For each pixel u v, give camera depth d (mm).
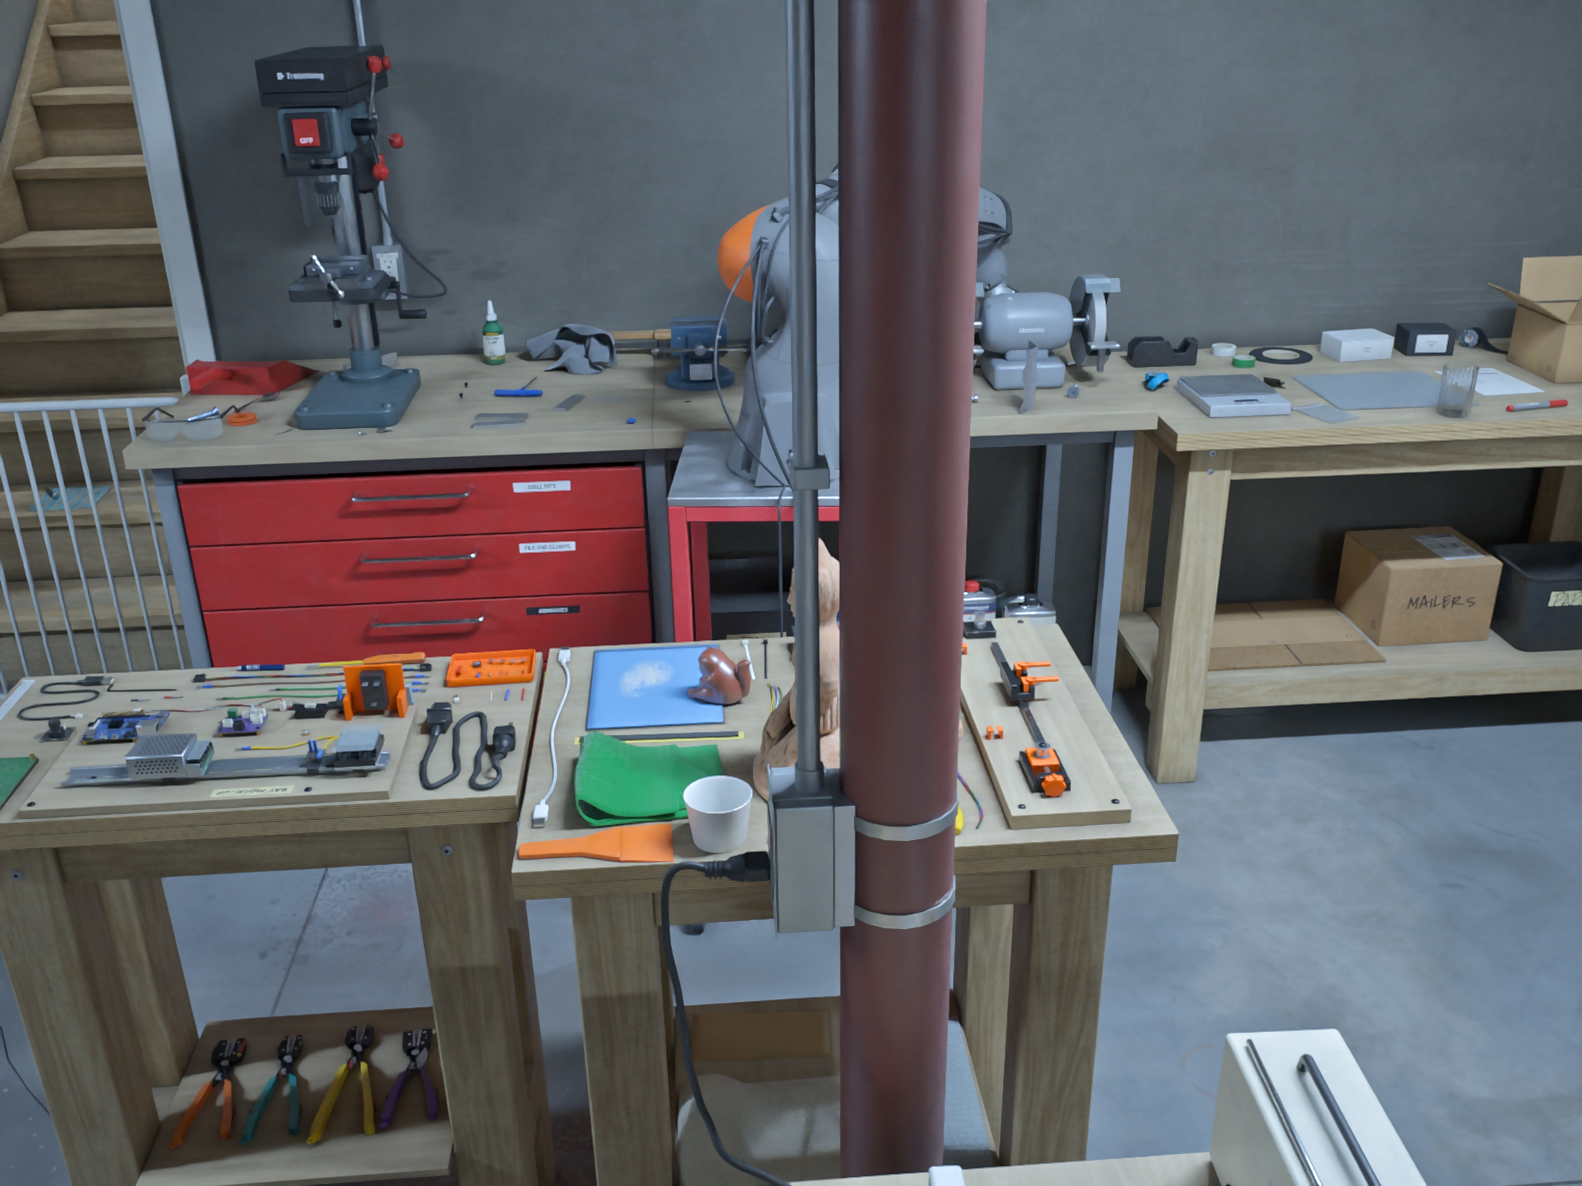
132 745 1689
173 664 3796
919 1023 1134
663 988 2012
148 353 4197
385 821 1599
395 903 2878
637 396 2968
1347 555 3499
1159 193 3291
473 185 3166
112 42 4756
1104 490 3584
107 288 4354
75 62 4772
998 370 2942
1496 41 3211
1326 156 3286
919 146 855
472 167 3150
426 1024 2091
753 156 3187
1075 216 3297
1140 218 3311
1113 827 1520
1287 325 3444
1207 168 3276
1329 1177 925
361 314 2939
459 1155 1872
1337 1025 2510
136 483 4059
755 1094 1942
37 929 1680
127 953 1906
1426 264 3409
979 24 848
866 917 1094
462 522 2830
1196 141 3249
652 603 3058
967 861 1501
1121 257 3345
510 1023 1819
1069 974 1637
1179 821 3103
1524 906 2811
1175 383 3173
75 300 4361
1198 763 3323
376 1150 1871
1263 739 3419
